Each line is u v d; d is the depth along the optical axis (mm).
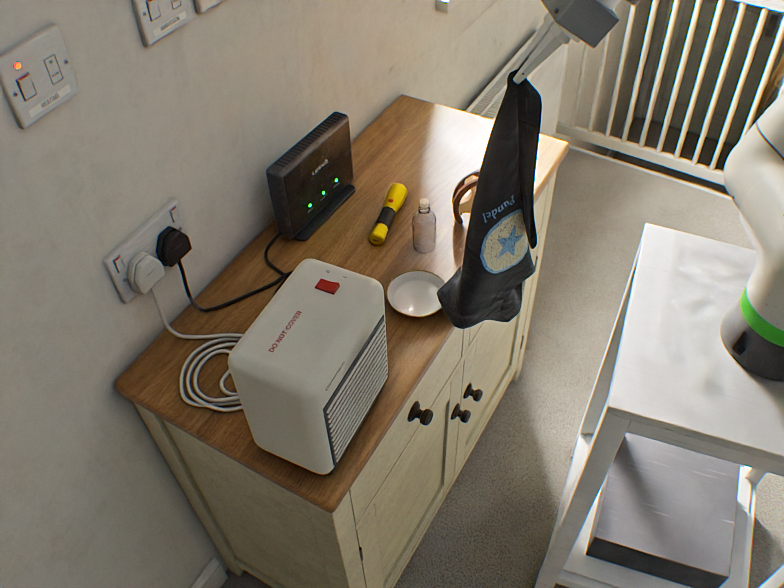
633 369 1003
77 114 787
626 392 976
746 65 2142
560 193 2521
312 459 849
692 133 5050
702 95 4808
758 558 1575
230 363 774
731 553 1343
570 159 2661
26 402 869
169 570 1358
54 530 999
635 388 980
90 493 1051
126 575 1220
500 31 1962
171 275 1055
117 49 804
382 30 1361
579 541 1481
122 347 1009
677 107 4975
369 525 1125
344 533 1013
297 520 1067
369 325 837
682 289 1108
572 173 2601
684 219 2414
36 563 984
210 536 1448
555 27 759
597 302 2156
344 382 814
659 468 1486
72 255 859
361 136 1418
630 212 2444
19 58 679
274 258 1180
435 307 1087
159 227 977
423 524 1527
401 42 1451
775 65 4378
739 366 1000
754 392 967
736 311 1009
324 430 808
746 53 4447
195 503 1307
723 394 967
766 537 1610
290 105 1177
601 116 3952
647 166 4774
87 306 915
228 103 1029
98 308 935
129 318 1001
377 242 1187
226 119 1039
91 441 1014
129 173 900
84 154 819
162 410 975
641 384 984
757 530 1625
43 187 781
